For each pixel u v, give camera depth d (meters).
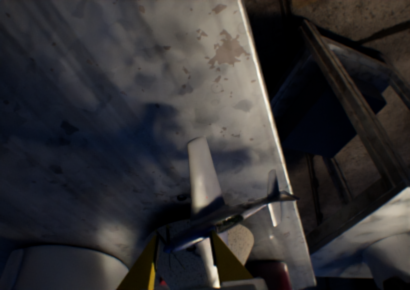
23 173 0.291
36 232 0.384
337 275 0.859
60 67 0.206
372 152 0.609
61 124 0.246
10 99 0.223
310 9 0.959
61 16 0.180
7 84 0.213
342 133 1.048
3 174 0.291
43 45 0.193
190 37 0.196
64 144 0.264
